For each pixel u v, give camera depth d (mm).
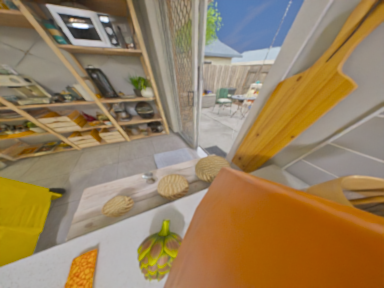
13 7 831
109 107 1776
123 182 534
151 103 2068
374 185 181
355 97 237
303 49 275
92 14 936
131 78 1491
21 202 775
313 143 334
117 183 529
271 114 382
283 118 353
